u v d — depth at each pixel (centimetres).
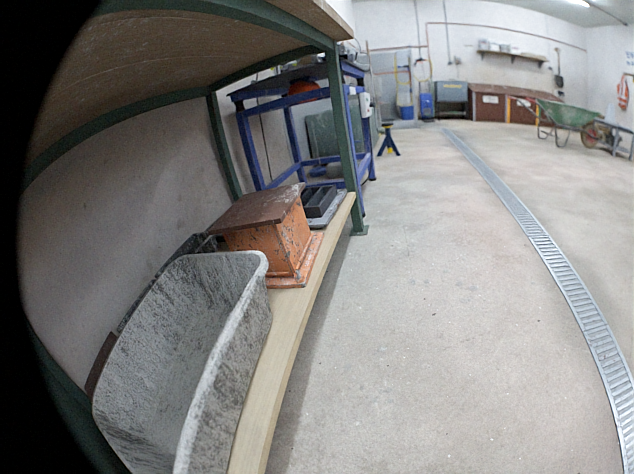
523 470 26.5
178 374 29.3
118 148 33.6
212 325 41.2
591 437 26.2
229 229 42.9
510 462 29.1
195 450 12.4
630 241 79.0
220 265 41.2
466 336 58.6
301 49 62.6
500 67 386.6
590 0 139.0
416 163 186.3
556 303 61.9
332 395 47.6
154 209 54.0
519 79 395.3
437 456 33.8
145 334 27.0
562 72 361.9
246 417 25.9
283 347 38.2
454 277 77.9
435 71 409.4
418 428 39.9
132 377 19.3
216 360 21.4
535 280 71.4
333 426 40.9
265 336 38.5
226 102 86.7
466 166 172.9
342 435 39.1
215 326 41.0
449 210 116.4
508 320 60.6
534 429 33.9
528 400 40.3
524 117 385.2
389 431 39.8
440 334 60.3
